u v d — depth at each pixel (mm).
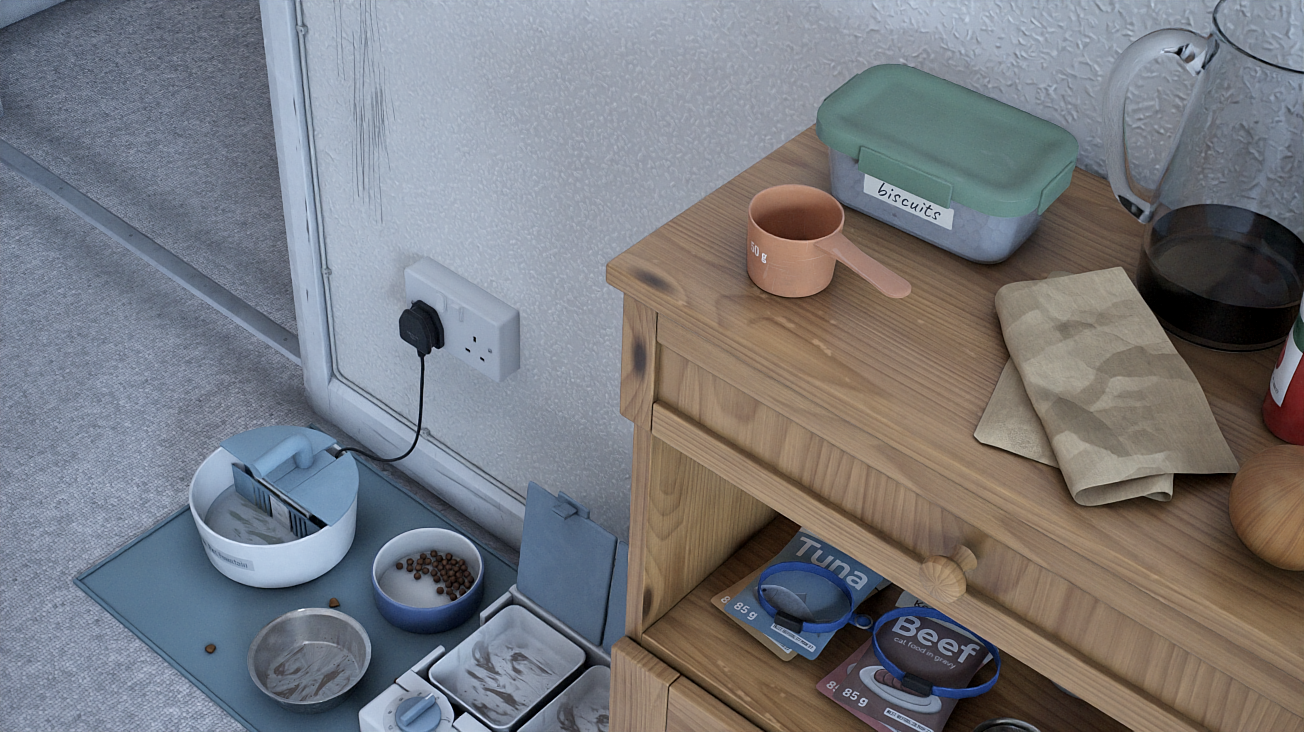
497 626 2006
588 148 1720
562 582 1956
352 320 2179
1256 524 994
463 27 1756
